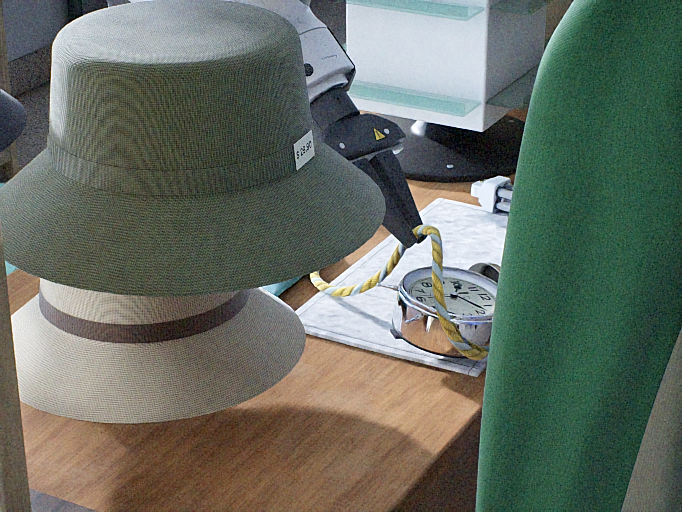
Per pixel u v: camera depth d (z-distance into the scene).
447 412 1.349
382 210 1.062
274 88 0.985
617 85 0.791
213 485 1.249
